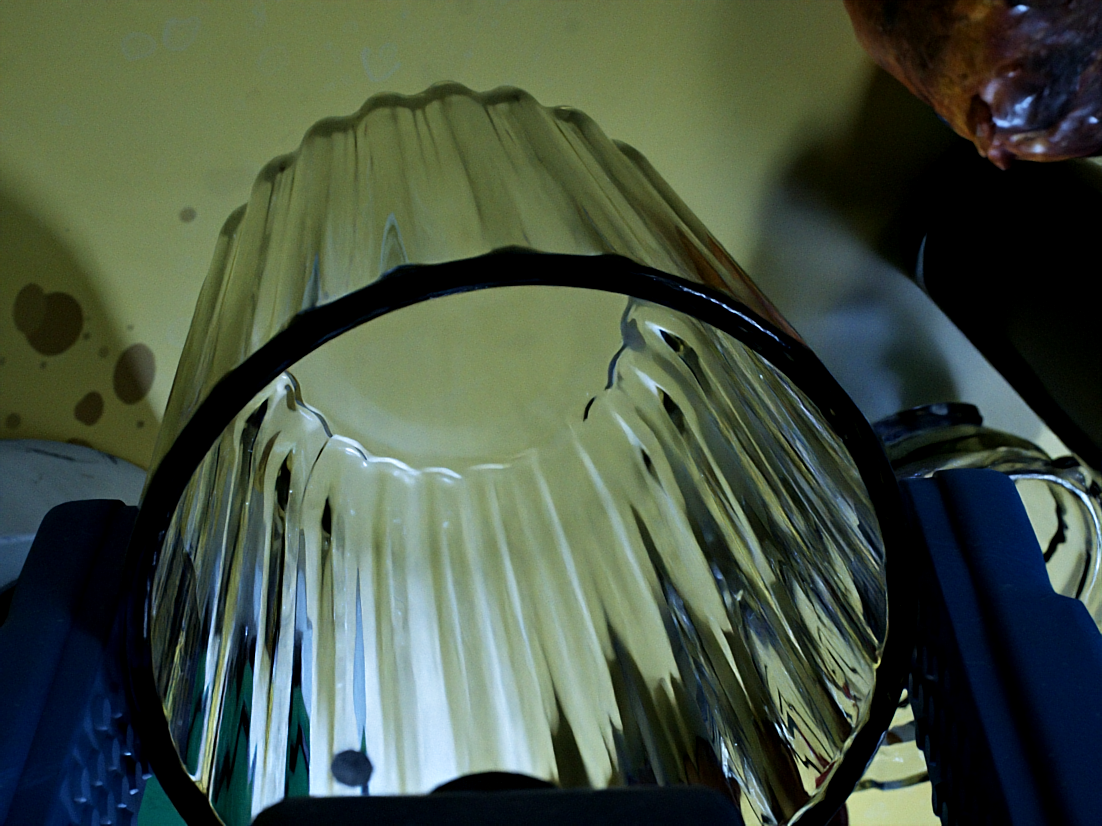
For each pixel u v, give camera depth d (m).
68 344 0.477
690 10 0.503
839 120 0.548
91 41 0.433
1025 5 0.445
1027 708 0.133
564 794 0.091
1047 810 0.125
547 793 0.091
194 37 0.444
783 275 0.574
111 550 0.156
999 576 0.148
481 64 0.484
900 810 0.779
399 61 0.473
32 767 0.132
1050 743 0.129
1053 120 0.471
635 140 0.520
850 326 0.599
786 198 0.556
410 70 0.476
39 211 0.452
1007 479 0.162
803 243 0.570
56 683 0.141
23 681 0.139
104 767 0.140
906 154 0.567
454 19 0.473
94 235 0.463
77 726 0.136
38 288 0.464
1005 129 0.474
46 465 0.478
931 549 0.153
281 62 0.459
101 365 0.486
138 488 0.494
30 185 0.447
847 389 0.616
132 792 0.150
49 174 0.448
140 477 0.502
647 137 0.521
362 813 0.090
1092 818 0.122
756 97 0.530
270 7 0.449
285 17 0.452
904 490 0.162
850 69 0.539
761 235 0.560
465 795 0.091
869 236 0.580
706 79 0.518
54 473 0.476
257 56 0.455
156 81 0.447
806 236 0.569
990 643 0.141
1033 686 0.135
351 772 0.093
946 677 0.141
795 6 0.517
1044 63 0.456
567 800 0.090
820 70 0.534
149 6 0.435
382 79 0.474
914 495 0.160
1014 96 0.463
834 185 0.562
